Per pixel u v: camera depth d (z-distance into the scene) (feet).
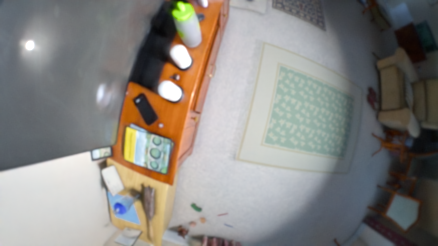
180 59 1.501
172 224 3.534
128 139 1.705
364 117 3.630
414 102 1.896
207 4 1.862
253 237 3.510
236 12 3.742
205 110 3.648
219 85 3.667
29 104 0.311
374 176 3.532
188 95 1.815
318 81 3.651
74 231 0.965
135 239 1.828
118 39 1.138
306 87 3.645
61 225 0.721
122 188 2.161
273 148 3.594
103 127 1.266
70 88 0.717
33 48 0.246
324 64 3.689
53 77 0.507
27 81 0.267
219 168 3.600
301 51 3.701
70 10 0.419
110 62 1.150
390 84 2.742
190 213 3.552
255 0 3.593
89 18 0.649
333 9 3.782
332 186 3.556
